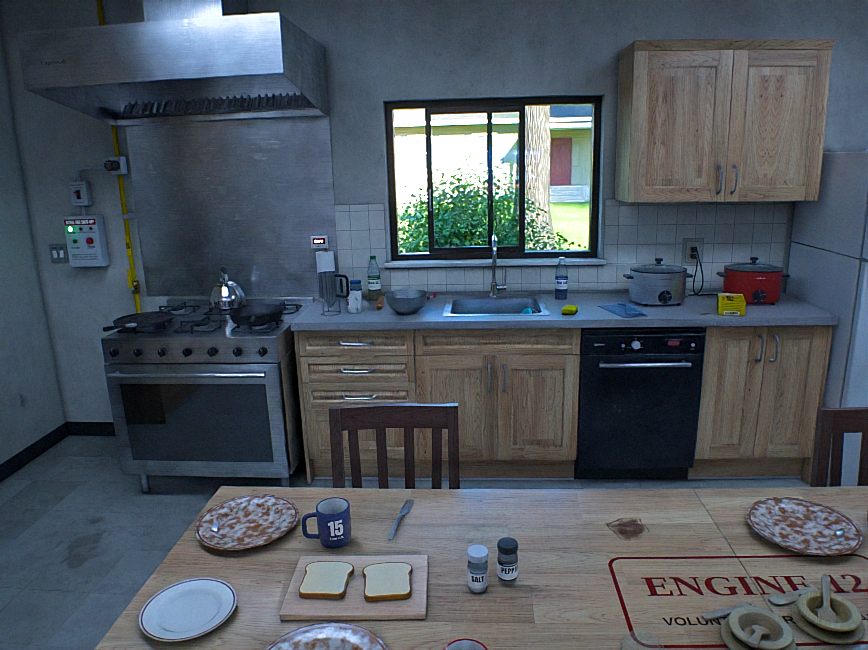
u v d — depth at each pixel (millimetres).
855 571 1321
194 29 2554
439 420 1947
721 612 1213
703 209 3397
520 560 1420
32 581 2531
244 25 2539
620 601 1270
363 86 3350
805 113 2941
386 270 3593
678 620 1208
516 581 1347
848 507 1571
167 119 3368
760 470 3219
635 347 2988
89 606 2383
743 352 3004
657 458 3154
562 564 1400
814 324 2904
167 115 3359
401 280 3602
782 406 3058
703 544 1450
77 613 2342
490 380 3067
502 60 3274
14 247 3521
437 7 3227
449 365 3108
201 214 3577
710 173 3041
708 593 1281
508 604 1276
